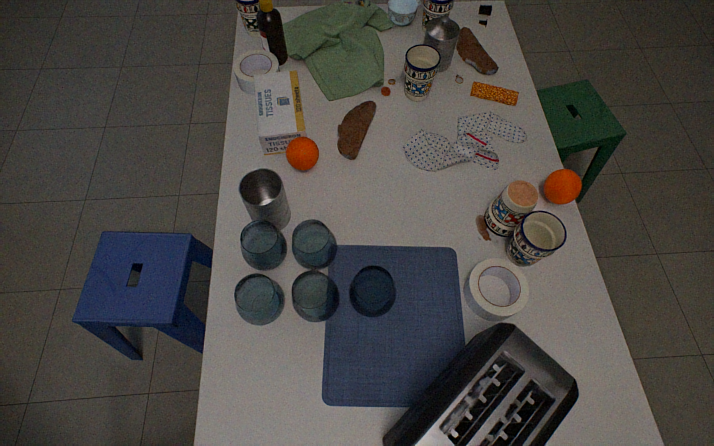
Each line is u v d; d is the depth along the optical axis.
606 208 1.761
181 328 1.127
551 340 0.764
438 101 1.030
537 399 0.603
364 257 0.830
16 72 2.057
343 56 1.082
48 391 1.390
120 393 1.390
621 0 2.408
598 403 0.716
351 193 0.902
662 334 1.518
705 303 1.576
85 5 2.300
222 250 0.834
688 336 1.516
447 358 0.743
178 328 1.115
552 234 0.774
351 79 1.043
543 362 0.576
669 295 1.587
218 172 1.808
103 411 1.364
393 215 0.879
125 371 1.423
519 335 0.596
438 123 0.998
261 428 0.687
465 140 0.969
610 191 1.801
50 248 1.628
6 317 1.501
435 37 0.988
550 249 0.722
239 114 0.999
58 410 1.364
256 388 0.716
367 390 0.715
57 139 1.873
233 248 0.837
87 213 1.702
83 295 1.099
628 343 1.500
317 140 0.967
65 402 1.375
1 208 1.705
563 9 2.364
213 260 0.824
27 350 1.449
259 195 0.859
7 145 1.852
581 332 0.772
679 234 1.710
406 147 0.949
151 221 1.691
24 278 1.569
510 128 0.992
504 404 0.548
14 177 1.776
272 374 0.727
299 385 0.720
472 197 0.903
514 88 1.056
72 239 1.647
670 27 2.305
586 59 2.179
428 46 0.955
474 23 1.169
